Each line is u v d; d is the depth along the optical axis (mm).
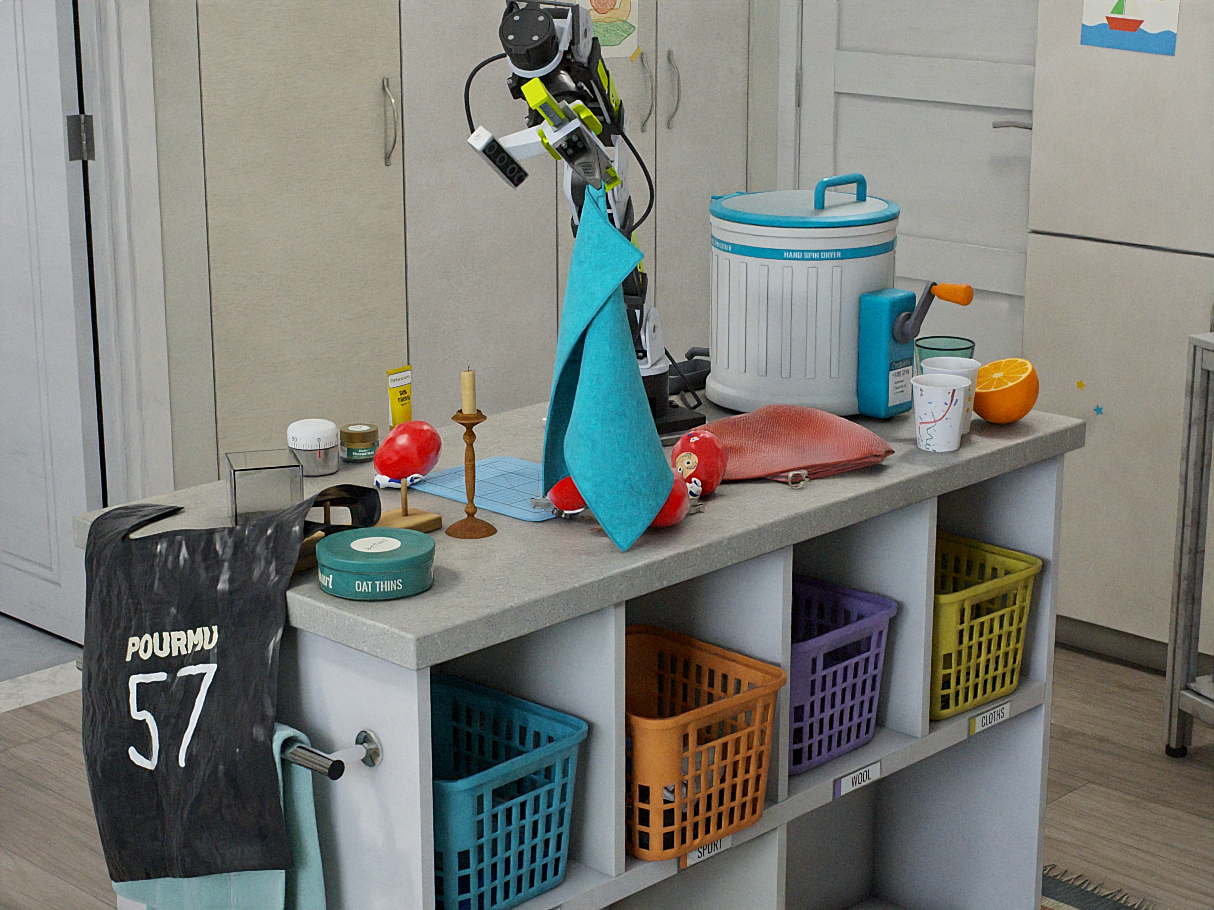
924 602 2977
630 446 2537
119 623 2590
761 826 2806
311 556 2502
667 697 2884
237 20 4701
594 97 2777
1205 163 4447
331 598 2411
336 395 5074
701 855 2728
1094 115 4599
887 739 3022
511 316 5418
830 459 2871
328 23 4871
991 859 3353
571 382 2585
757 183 5942
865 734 3031
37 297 4783
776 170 5889
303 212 4915
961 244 5534
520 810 2717
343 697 2431
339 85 4923
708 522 2675
